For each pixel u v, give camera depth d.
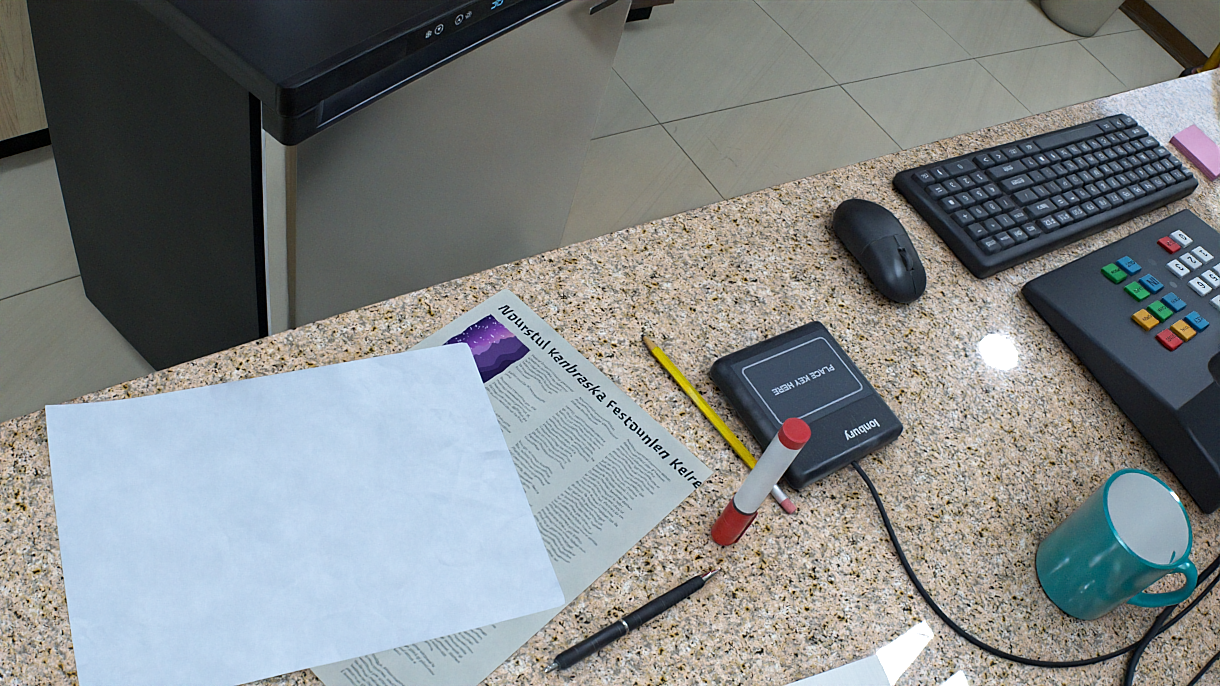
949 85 2.804
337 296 1.202
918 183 0.946
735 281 0.829
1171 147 1.160
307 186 1.006
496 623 0.604
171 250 1.267
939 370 0.821
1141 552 0.697
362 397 0.681
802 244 0.876
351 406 0.675
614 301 0.786
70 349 1.654
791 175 2.369
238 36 0.910
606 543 0.656
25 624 0.531
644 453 0.706
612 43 1.364
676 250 0.836
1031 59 3.042
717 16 2.732
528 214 1.514
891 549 0.702
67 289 1.727
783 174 2.365
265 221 1.057
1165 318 0.878
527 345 0.741
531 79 1.247
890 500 0.728
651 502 0.683
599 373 0.740
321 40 0.931
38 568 0.554
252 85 0.908
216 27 0.912
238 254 1.137
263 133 0.960
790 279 0.845
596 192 2.181
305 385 0.677
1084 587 0.670
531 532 0.648
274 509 0.616
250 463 0.631
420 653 0.582
